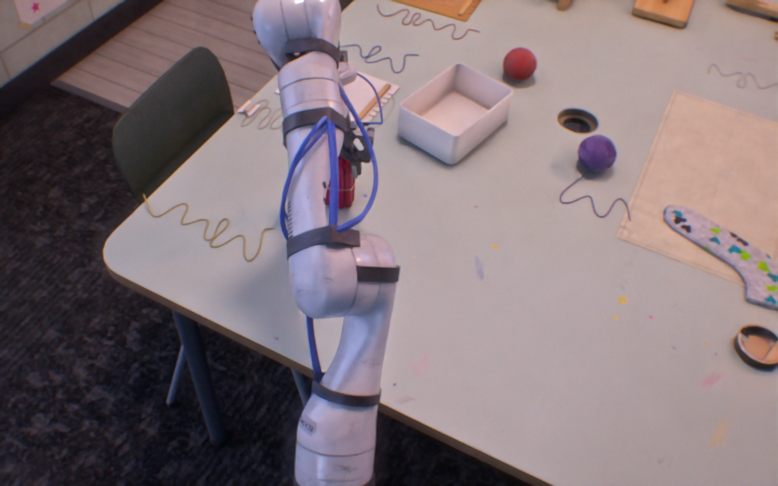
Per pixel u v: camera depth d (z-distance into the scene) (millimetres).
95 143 2287
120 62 2571
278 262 1123
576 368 1017
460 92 1407
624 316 1079
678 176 1285
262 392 1733
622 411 975
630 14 1637
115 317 1856
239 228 1166
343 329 853
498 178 1265
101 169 2210
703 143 1348
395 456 1639
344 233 770
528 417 964
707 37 1589
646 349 1042
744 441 950
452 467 1626
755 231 1204
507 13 1617
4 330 1816
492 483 1605
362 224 1181
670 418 970
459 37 1546
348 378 815
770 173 1300
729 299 1107
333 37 842
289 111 821
